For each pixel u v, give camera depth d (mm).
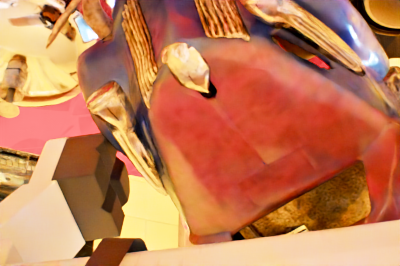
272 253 88
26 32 203
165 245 1117
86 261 95
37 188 127
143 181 1175
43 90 223
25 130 315
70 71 218
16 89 209
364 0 151
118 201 139
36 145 325
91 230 136
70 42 210
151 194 1166
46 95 226
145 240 1107
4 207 123
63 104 299
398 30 160
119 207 139
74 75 221
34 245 126
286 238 90
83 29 211
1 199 1006
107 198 135
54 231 130
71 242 134
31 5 201
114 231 136
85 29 212
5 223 119
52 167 132
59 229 131
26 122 310
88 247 1024
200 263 89
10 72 211
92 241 1033
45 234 128
